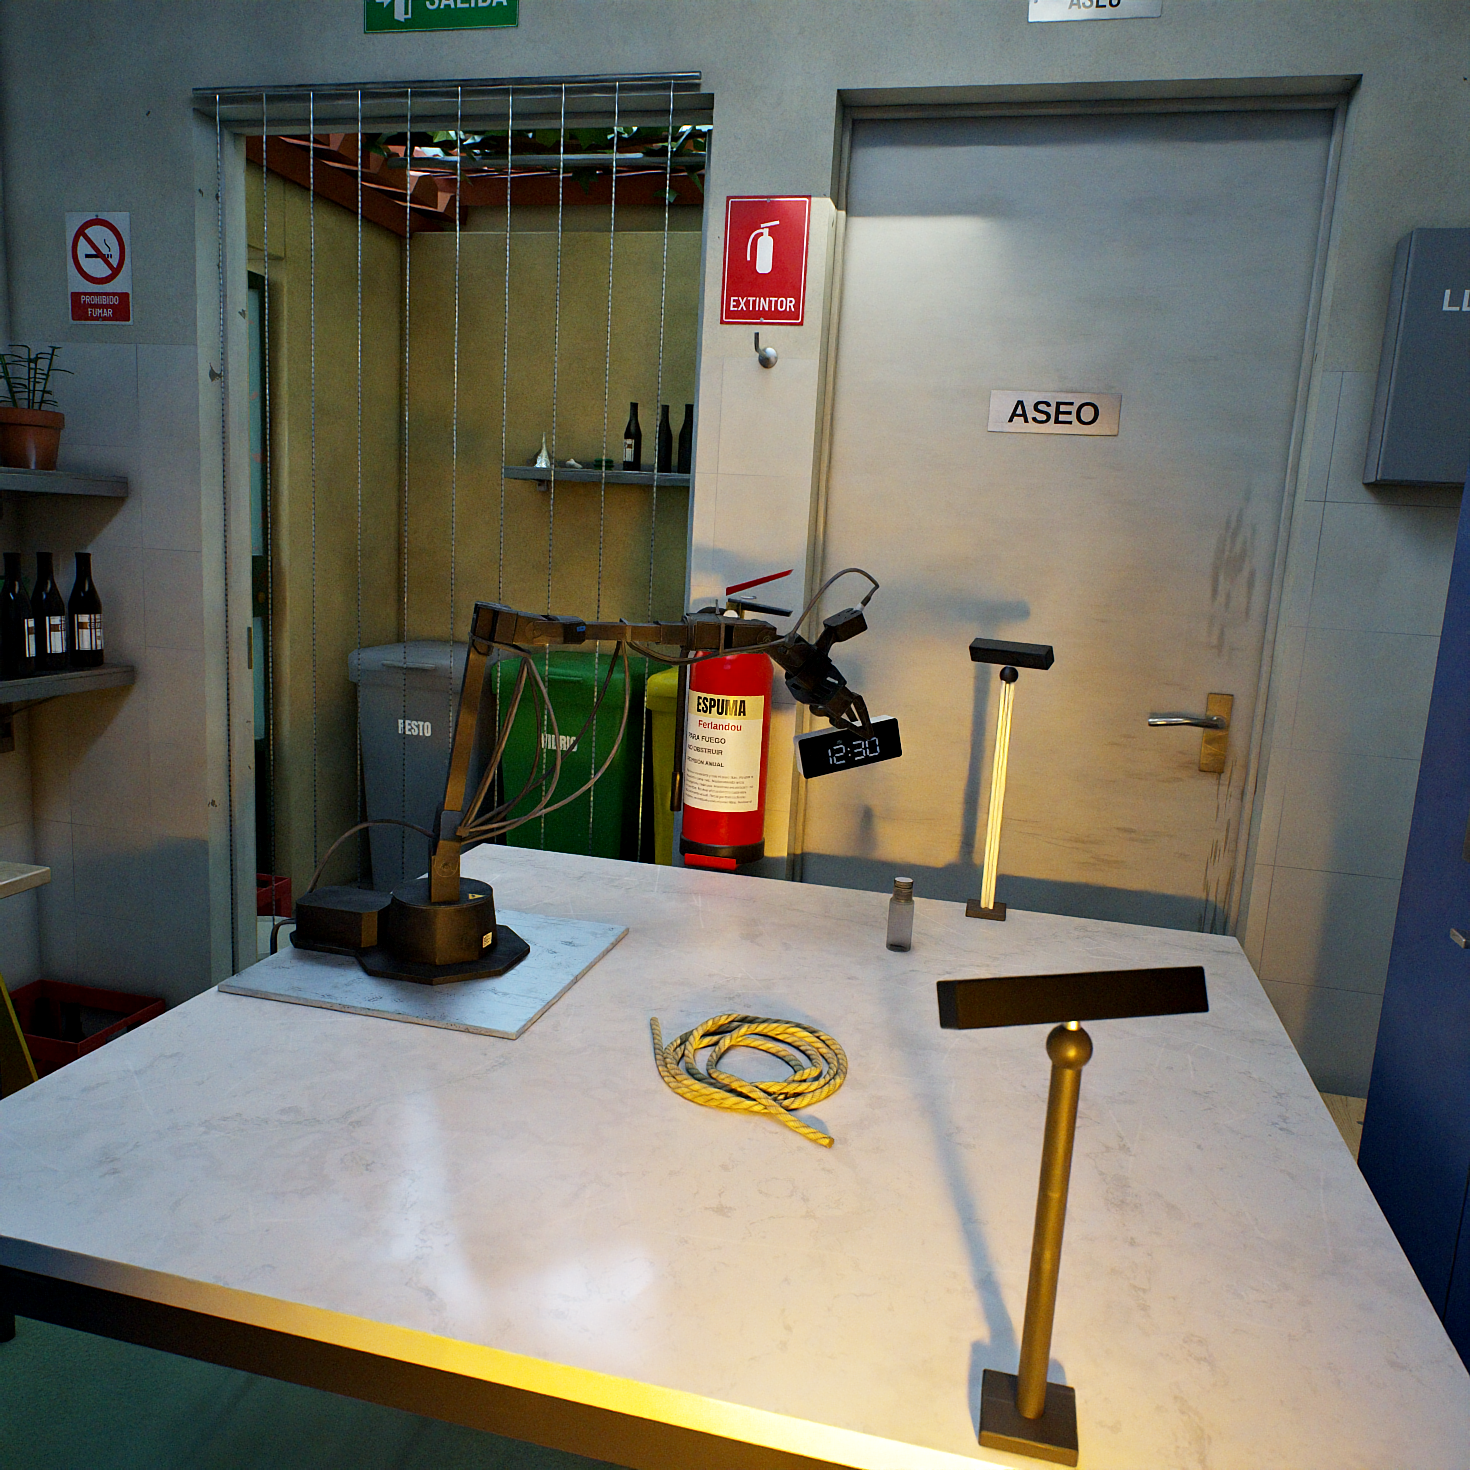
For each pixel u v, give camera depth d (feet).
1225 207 6.327
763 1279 2.909
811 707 5.354
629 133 12.158
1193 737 6.783
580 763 12.173
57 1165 3.227
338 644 13.100
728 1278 2.905
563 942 5.086
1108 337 6.562
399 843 12.918
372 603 13.707
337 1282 2.805
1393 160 5.802
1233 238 6.340
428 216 14.013
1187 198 6.363
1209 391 6.484
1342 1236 3.242
